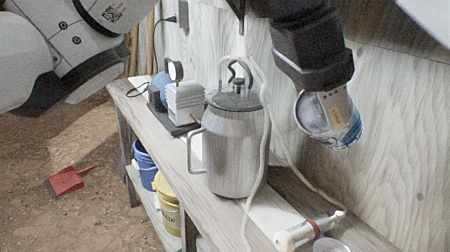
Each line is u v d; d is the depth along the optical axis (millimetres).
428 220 617
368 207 740
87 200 2018
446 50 526
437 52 538
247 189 799
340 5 689
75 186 2097
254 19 974
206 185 840
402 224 670
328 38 296
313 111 380
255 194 837
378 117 666
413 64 578
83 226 1820
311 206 799
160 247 1695
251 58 1034
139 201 2016
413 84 586
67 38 311
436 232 608
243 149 739
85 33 321
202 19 1281
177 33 1547
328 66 293
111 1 307
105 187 2136
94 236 1756
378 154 685
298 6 277
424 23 92
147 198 1566
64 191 2060
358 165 740
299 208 792
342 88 324
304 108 387
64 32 310
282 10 283
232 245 686
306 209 789
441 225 596
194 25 1359
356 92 701
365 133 703
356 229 732
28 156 2458
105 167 2342
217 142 746
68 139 2699
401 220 670
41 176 2234
